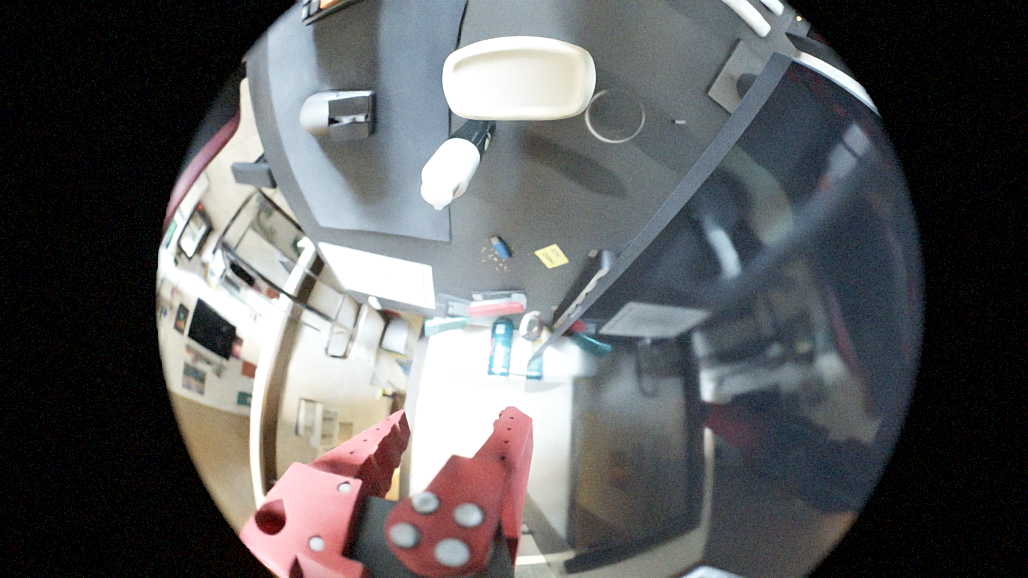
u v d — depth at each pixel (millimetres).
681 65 114
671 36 89
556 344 289
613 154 224
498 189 277
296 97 88
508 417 93
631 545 73
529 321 653
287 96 77
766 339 53
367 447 56
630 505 91
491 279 469
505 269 436
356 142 184
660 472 82
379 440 62
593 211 304
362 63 98
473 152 148
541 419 294
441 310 596
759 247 59
